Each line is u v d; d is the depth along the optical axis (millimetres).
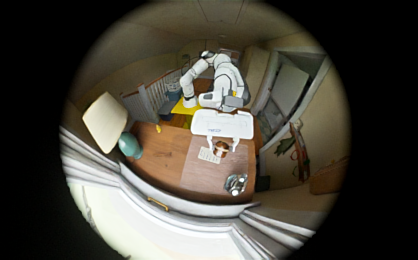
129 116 1384
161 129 541
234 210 218
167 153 461
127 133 296
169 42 872
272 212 86
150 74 1539
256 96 1671
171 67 2409
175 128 567
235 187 267
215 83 238
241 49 1849
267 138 1544
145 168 383
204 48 1860
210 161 452
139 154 407
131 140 315
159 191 252
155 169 394
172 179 377
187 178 390
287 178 444
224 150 244
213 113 229
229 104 156
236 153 485
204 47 1807
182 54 2151
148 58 982
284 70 522
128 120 1376
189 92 718
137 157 394
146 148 461
